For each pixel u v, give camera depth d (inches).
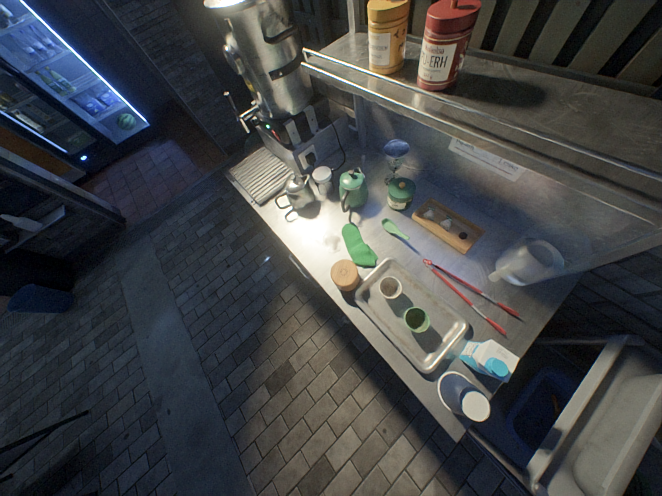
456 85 16.89
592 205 18.73
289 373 54.80
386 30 16.62
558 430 19.12
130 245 86.16
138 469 51.09
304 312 61.29
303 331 58.93
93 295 77.81
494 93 15.68
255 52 24.73
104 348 67.30
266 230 77.50
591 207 18.89
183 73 73.59
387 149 29.84
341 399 50.28
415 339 23.50
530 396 30.40
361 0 28.66
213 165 100.86
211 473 48.24
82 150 106.24
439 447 43.76
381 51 17.90
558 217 21.58
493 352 17.51
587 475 16.50
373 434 46.46
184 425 53.55
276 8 22.62
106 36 103.70
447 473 41.83
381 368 51.72
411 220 30.40
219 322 64.51
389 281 26.06
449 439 43.96
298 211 34.83
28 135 95.07
